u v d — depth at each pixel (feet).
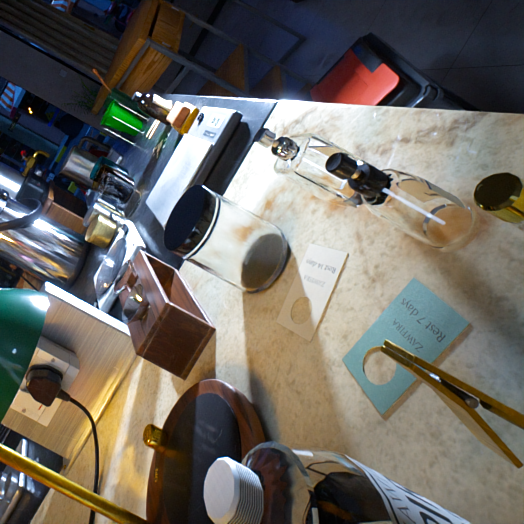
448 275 0.885
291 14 10.153
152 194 2.602
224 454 1.101
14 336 1.033
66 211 4.172
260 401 1.167
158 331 1.506
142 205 2.945
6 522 2.332
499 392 0.717
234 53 7.459
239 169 1.935
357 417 0.909
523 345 0.719
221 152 2.154
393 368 0.892
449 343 0.819
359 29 7.272
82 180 4.420
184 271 1.927
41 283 4.854
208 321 1.537
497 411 0.465
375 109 1.327
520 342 0.725
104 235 3.170
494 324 0.771
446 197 0.873
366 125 1.328
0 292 1.162
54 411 1.871
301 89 7.586
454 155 1.007
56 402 1.868
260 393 1.181
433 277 0.911
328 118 1.522
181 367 1.514
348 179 0.936
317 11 9.012
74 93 18.308
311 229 1.320
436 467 0.744
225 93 6.895
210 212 1.338
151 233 2.529
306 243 1.309
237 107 2.302
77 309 1.964
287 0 10.808
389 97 3.479
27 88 18.322
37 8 16.029
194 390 1.348
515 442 0.669
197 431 1.234
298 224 1.386
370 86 3.609
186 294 1.769
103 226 3.185
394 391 0.866
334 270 1.157
